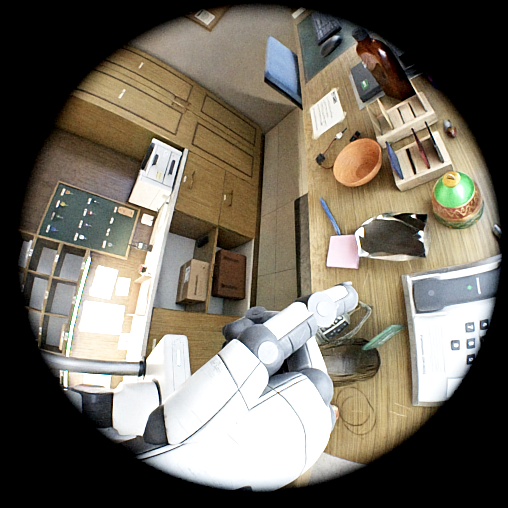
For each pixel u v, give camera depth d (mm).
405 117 418
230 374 104
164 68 1743
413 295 326
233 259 1854
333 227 539
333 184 576
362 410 364
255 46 1655
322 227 567
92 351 1302
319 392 110
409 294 342
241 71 1877
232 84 2005
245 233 1907
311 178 650
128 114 1439
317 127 690
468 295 249
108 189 1626
